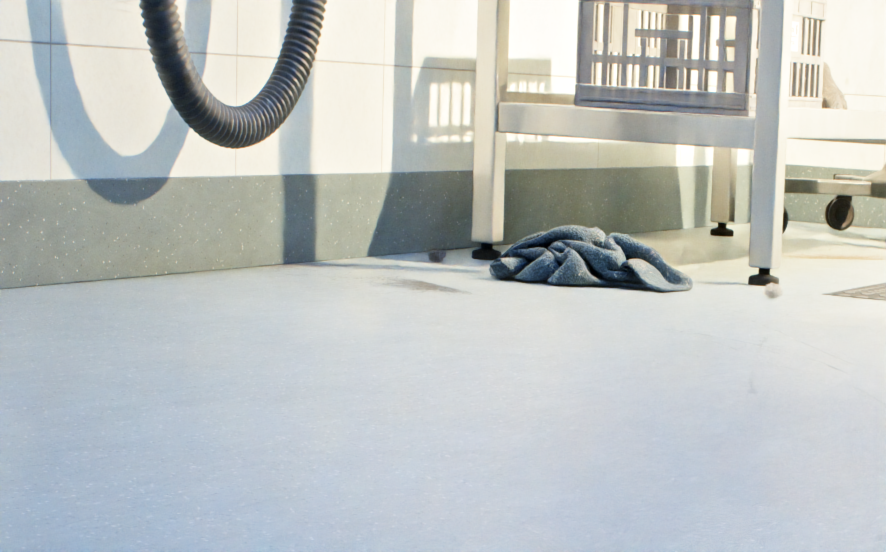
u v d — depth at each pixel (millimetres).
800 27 3652
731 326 2722
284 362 2151
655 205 4434
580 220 4121
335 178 3326
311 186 3267
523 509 1482
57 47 2722
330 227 3326
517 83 3850
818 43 3774
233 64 3067
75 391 1888
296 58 2968
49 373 1986
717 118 3327
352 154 3375
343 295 2825
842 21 5000
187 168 2991
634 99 3504
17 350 2126
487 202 3495
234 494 1477
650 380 2175
